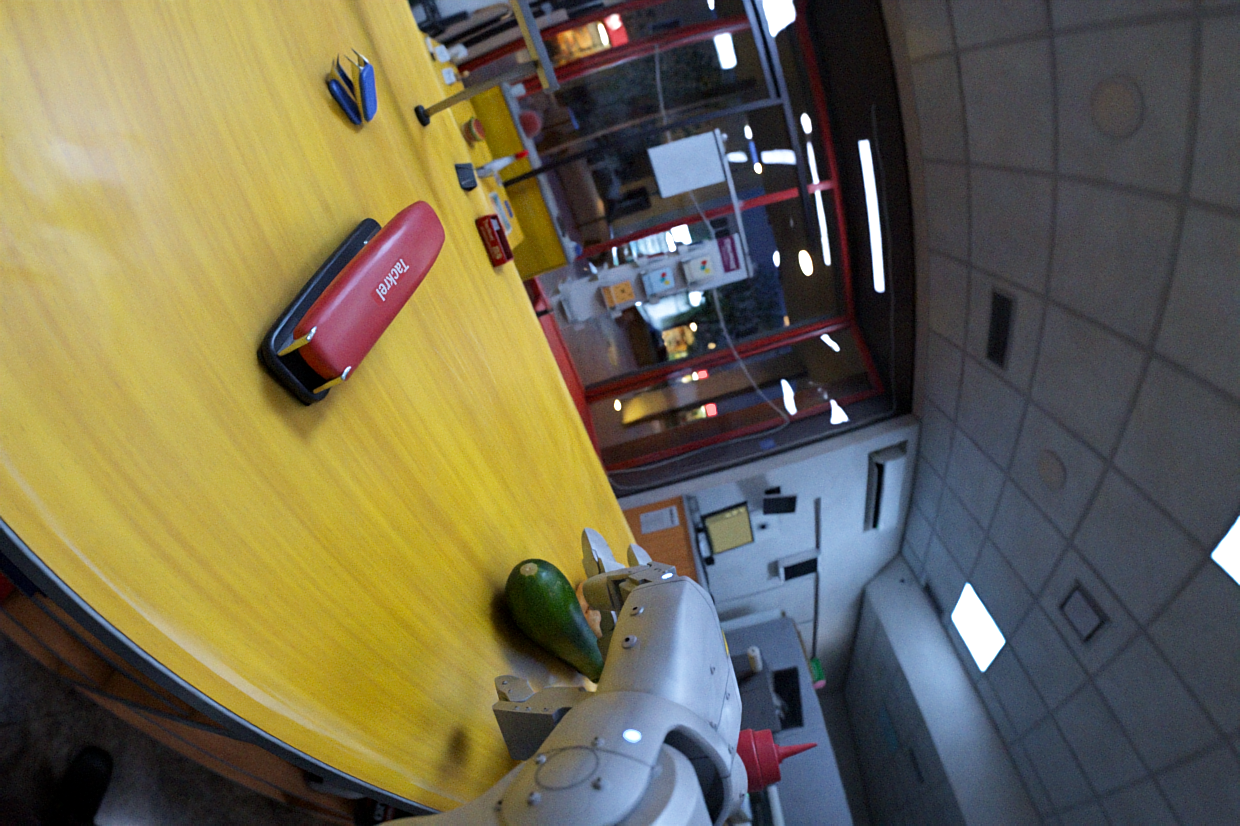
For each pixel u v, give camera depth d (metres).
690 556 2.903
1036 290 1.544
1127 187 0.885
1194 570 0.825
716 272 2.178
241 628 0.112
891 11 1.671
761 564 4.050
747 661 1.031
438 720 0.190
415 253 0.216
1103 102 0.835
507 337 0.476
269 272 0.167
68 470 0.071
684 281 2.207
